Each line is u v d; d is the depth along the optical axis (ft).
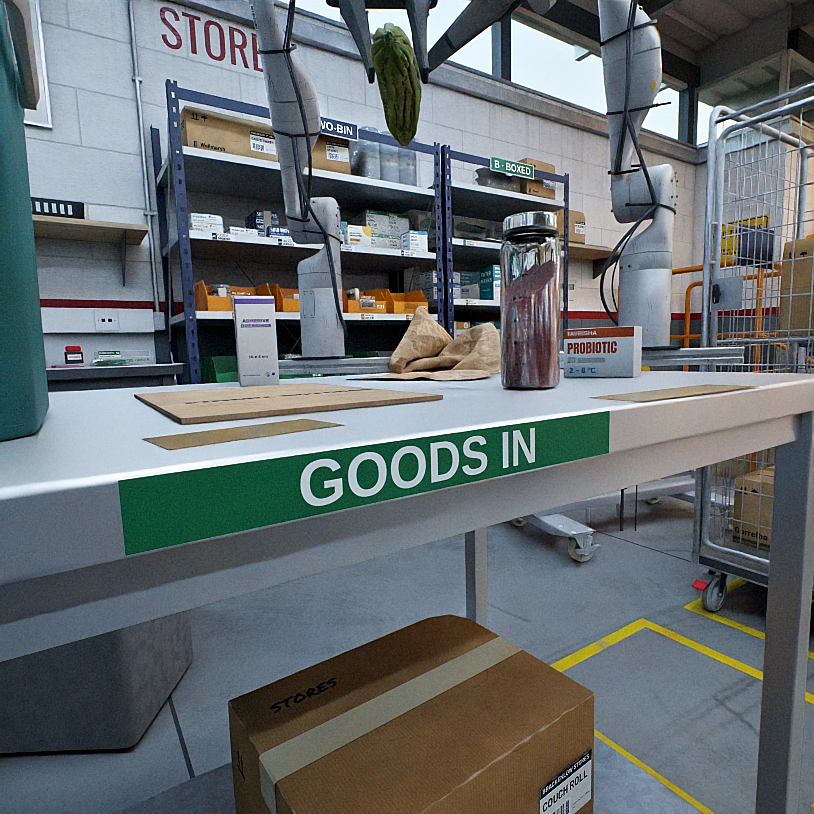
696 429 1.387
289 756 1.940
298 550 0.883
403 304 8.149
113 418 1.258
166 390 2.289
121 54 7.118
